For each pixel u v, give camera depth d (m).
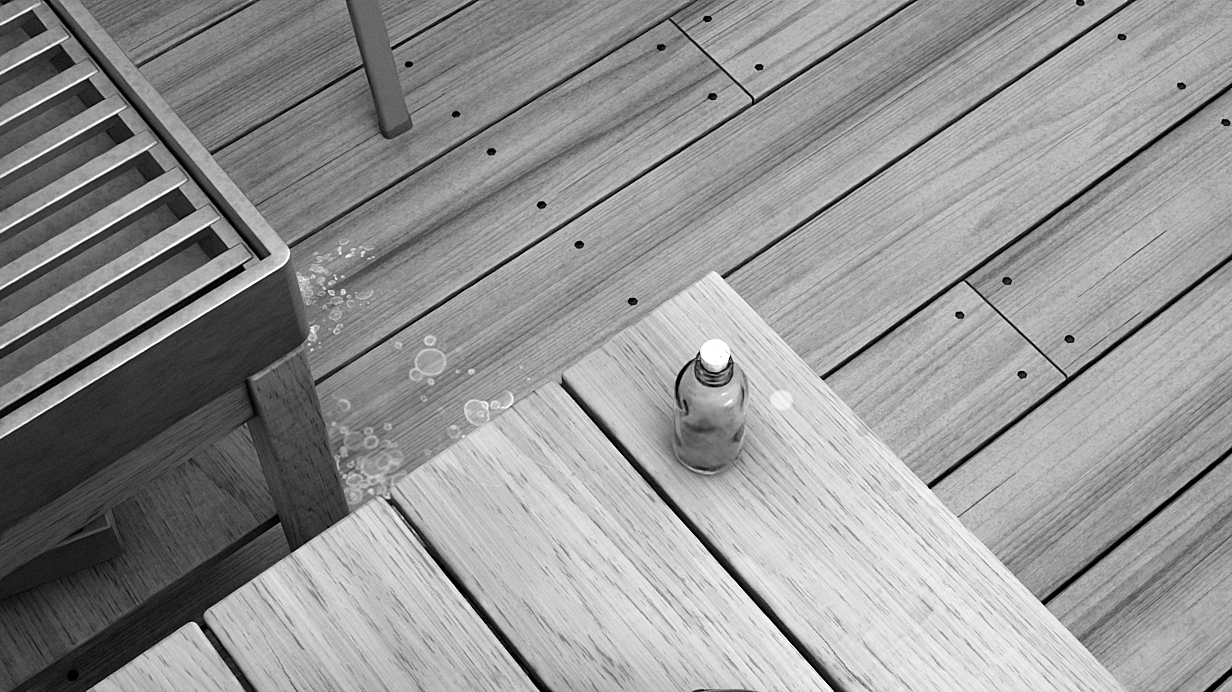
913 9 2.007
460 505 1.028
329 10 2.005
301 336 1.279
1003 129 1.922
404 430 1.735
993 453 1.724
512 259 1.849
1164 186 1.884
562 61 1.968
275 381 1.297
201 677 0.975
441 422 1.740
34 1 1.352
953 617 0.993
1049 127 1.924
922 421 1.741
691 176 1.890
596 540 1.017
